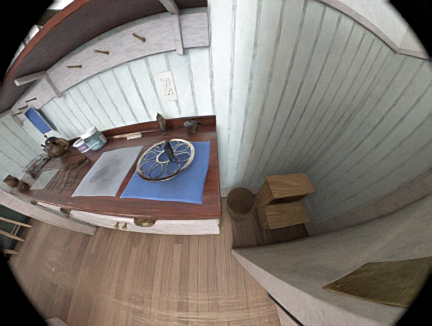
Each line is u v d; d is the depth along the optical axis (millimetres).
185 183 268
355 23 140
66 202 209
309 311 51
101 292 483
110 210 211
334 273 76
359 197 455
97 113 377
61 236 704
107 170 303
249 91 393
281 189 738
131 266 689
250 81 363
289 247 430
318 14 161
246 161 748
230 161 738
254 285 636
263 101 429
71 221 610
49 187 239
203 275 698
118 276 611
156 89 359
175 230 639
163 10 163
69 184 257
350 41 193
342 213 564
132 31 186
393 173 275
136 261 725
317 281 75
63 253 591
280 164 801
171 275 684
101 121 413
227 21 212
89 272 564
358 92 339
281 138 595
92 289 475
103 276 578
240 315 495
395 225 111
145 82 329
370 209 374
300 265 142
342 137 561
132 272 658
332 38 206
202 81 356
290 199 1011
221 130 539
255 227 956
